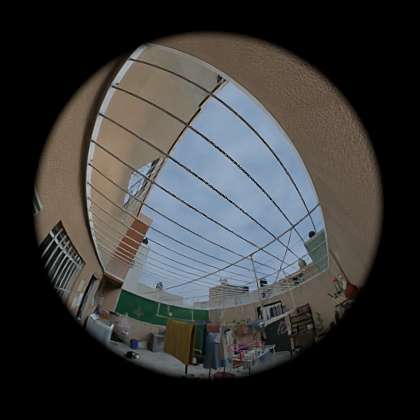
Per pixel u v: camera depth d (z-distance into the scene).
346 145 0.117
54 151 0.156
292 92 0.144
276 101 0.231
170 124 1.438
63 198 0.337
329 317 0.904
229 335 0.983
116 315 2.003
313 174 0.418
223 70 0.225
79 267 0.721
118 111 0.428
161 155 2.277
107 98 0.254
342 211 0.306
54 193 0.246
